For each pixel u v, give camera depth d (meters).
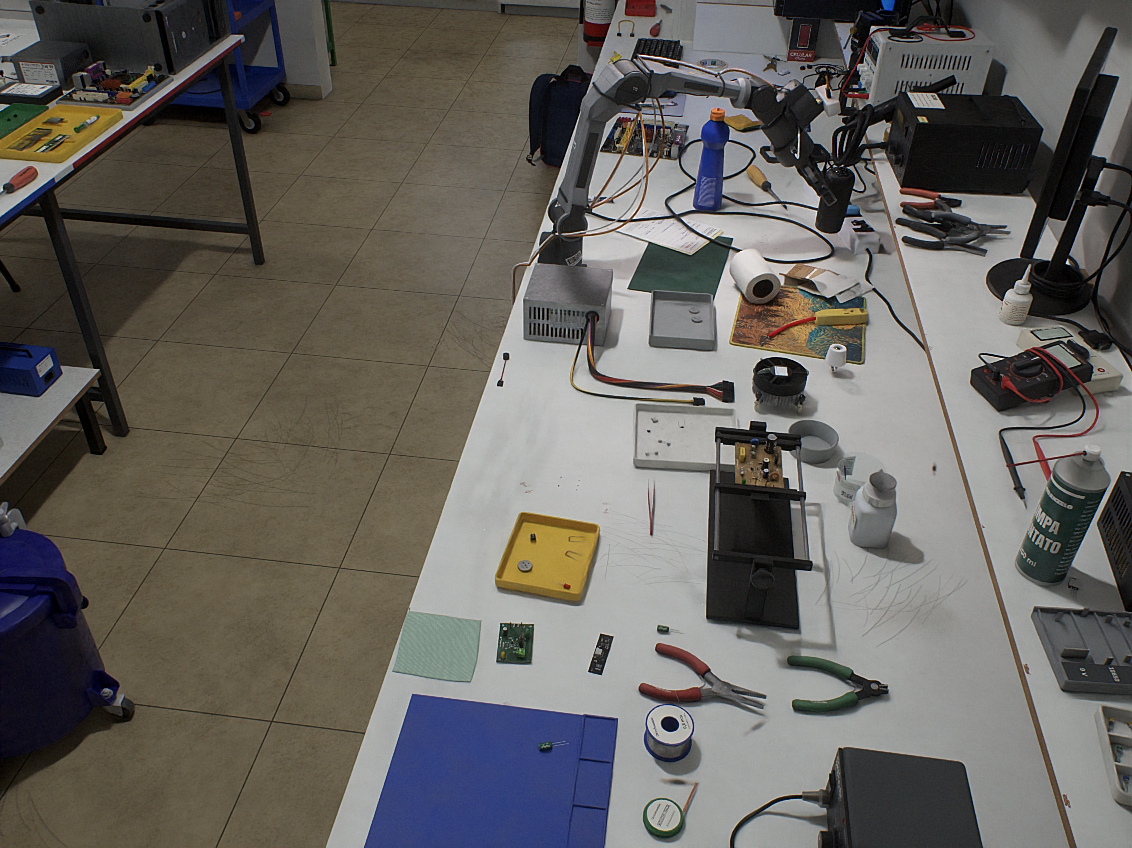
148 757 2.005
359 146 4.561
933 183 2.022
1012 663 1.254
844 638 1.280
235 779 1.969
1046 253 1.829
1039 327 1.562
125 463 2.733
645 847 1.047
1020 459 1.345
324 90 5.049
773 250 2.138
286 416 2.918
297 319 3.350
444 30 6.034
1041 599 1.141
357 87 5.193
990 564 1.192
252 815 1.909
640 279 2.021
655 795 1.096
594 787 1.100
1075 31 1.981
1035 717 1.019
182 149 4.486
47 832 1.875
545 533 1.419
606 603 1.319
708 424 1.633
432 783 1.100
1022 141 1.956
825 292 1.959
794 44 3.151
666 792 1.099
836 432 1.577
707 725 1.170
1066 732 0.998
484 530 1.426
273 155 4.456
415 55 5.638
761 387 1.649
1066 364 1.432
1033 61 2.206
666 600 1.325
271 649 2.229
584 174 1.889
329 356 3.175
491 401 1.677
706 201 2.266
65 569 1.910
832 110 1.902
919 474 1.546
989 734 1.169
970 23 2.744
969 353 1.554
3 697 1.842
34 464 2.722
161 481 2.676
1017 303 1.599
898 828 0.971
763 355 1.808
